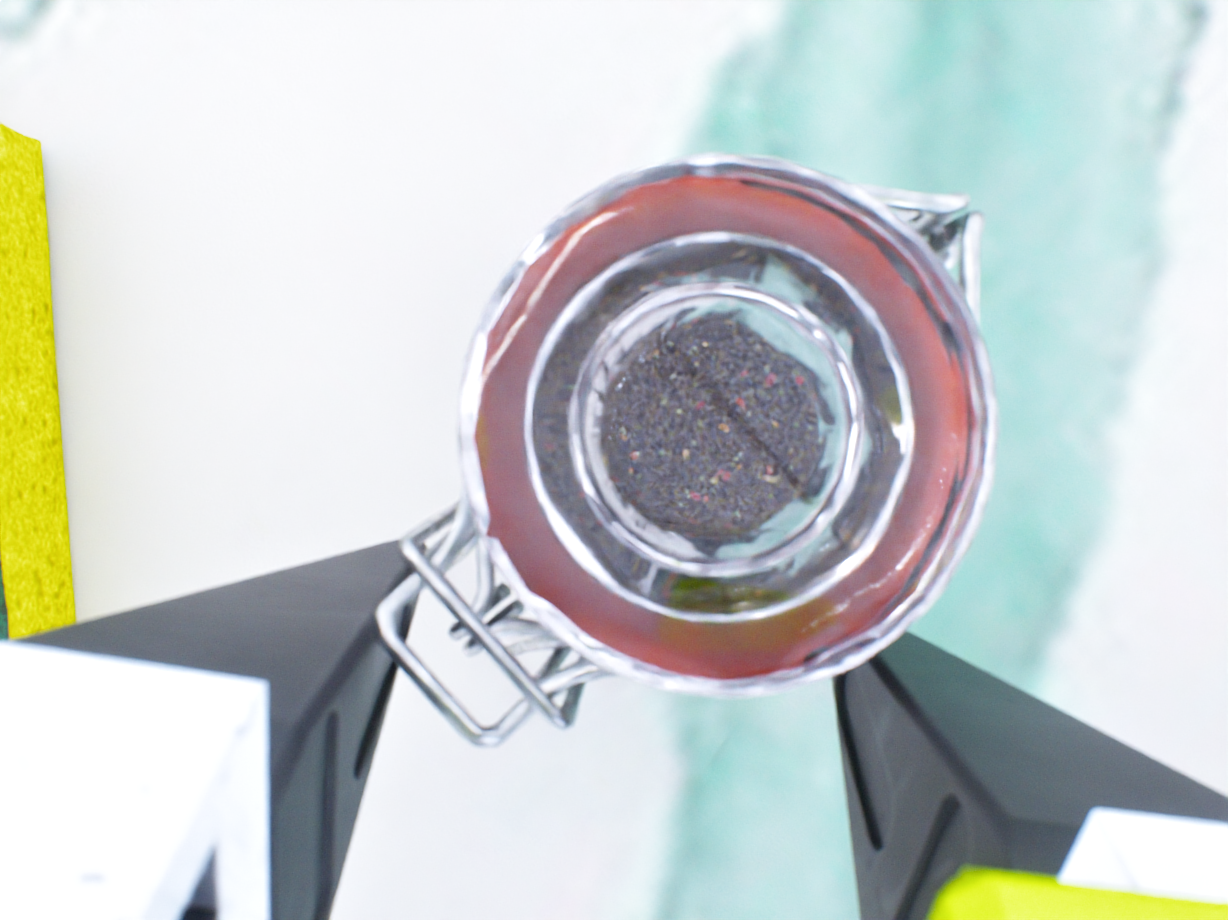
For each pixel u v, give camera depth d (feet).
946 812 0.268
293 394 0.604
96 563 0.600
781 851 0.616
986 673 0.343
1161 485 0.625
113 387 0.600
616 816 0.612
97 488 0.600
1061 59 0.622
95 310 0.599
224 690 0.185
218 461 0.603
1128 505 0.624
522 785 0.610
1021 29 0.621
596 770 0.612
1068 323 0.622
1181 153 0.625
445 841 0.608
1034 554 0.622
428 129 0.607
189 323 0.602
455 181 0.608
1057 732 0.296
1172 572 0.625
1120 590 0.624
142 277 0.600
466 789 0.609
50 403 0.582
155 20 0.600
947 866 0.263
